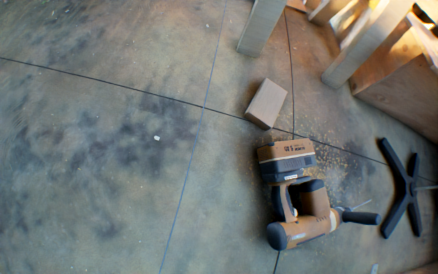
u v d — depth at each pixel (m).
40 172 0.429
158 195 0.427
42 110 0.497
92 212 0.403
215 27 0.651
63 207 0.401
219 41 0.623
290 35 0.669
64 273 0.338
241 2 0.732
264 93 0.505
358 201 0.420
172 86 0.542
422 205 0.390
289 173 0.382
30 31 0.630
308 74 0.593
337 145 0.492
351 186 0.440
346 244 0.371
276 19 0.467
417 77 0.330
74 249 0.365
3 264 0.320
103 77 0.547
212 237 0.393
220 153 0.472
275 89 0.512
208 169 0.456
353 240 0.374
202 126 0.499
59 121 0.487
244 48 0.586
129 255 0.370
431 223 0.349
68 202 0.407
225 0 0.729
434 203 0.384
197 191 0.434
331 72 0.535
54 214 0.393
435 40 0.312
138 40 0.609
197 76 0.560
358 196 0.427
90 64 0.565
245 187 0.441
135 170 0.448
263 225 0.404
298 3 0.757
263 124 0.479
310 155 0.392
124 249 0.375
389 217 0.375
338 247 0.370
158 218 0.407
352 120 0.531
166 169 0.452
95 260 0.359
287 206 0.368
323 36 0.695
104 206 0.411
